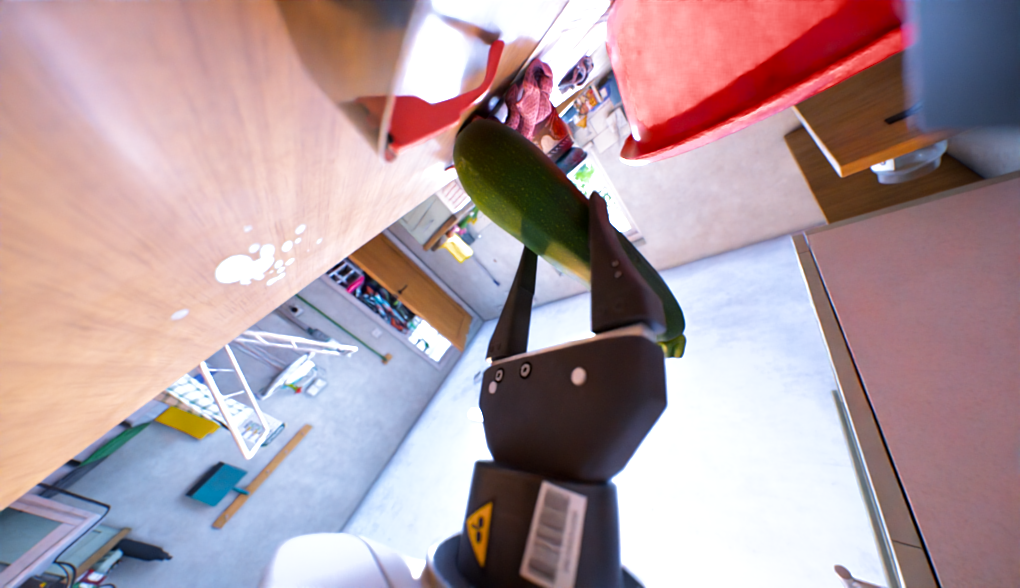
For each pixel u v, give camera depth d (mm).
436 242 2087
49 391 91
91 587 1329
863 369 324
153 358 129
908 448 262
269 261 139
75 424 122
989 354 269
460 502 1642
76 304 72
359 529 2187
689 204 1548
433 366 3240
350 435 2555
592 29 272
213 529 1902
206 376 856
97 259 66
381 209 223
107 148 50
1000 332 274
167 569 1742
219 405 862
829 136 513
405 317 4502
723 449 960
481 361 2955
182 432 1902
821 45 145
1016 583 190
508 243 2463
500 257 2662
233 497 1996
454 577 97
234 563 1932
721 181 1400
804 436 845
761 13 151
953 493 230
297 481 2245
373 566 71
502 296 3178
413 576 69
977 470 230
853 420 301
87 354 91
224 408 869
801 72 155
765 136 1204
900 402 286
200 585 1815
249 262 124
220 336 174
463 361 3326
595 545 70
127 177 57
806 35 146
